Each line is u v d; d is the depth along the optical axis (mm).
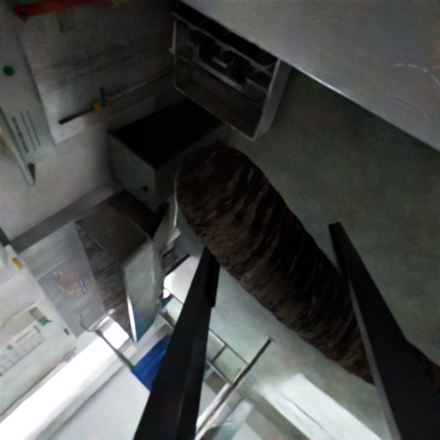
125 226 1710
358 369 147
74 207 1708
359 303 109
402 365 90
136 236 1687
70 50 1142
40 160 1244
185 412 98
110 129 1609
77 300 2244
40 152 1221
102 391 4522
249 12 432
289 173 1740
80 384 4052
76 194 1713
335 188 1605
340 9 363
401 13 332
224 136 1816
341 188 1583
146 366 2755
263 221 123
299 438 4215
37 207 1558
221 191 119
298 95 1448
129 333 2716
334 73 407
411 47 341
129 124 1582
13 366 2317
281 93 1422
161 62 1516
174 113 1688
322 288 133
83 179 1683
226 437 4202
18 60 965
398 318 1837
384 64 366
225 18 460
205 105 1620
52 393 8403
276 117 1590
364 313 106
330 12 371
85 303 2367
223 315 3489
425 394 83
